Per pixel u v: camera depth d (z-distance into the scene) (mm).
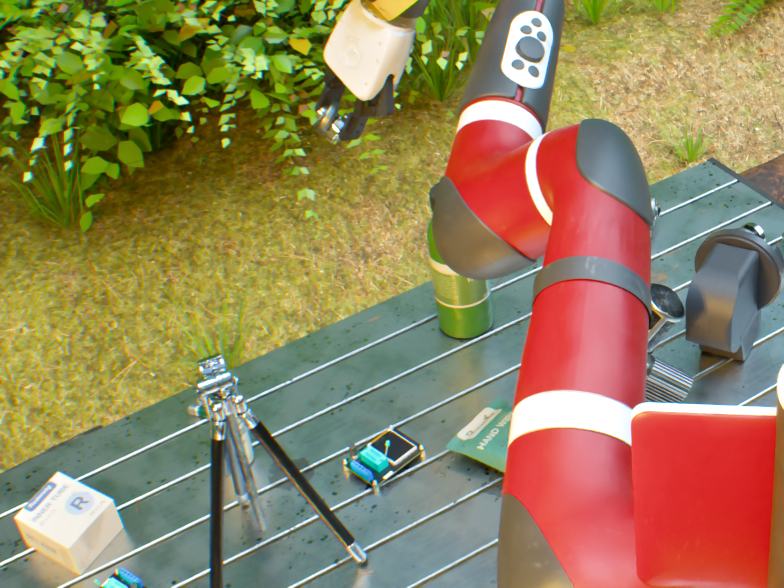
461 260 1247
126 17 2636
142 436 1469
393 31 1519
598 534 940
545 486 971
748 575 870
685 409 797
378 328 1663
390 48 1521
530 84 1362
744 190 1960
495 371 1608
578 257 1092
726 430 797
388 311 1692
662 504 832
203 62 2807
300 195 2574
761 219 1901
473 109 1335
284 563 1333
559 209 1132
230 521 1374
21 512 1289
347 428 1510
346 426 1512
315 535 1370
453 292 1610
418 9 1520
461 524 1400
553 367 1033
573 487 969
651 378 1531
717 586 880
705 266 1567
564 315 1061
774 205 1931
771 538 817
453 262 1254
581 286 1077
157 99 2741
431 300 1715
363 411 1535
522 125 1333
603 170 1155
